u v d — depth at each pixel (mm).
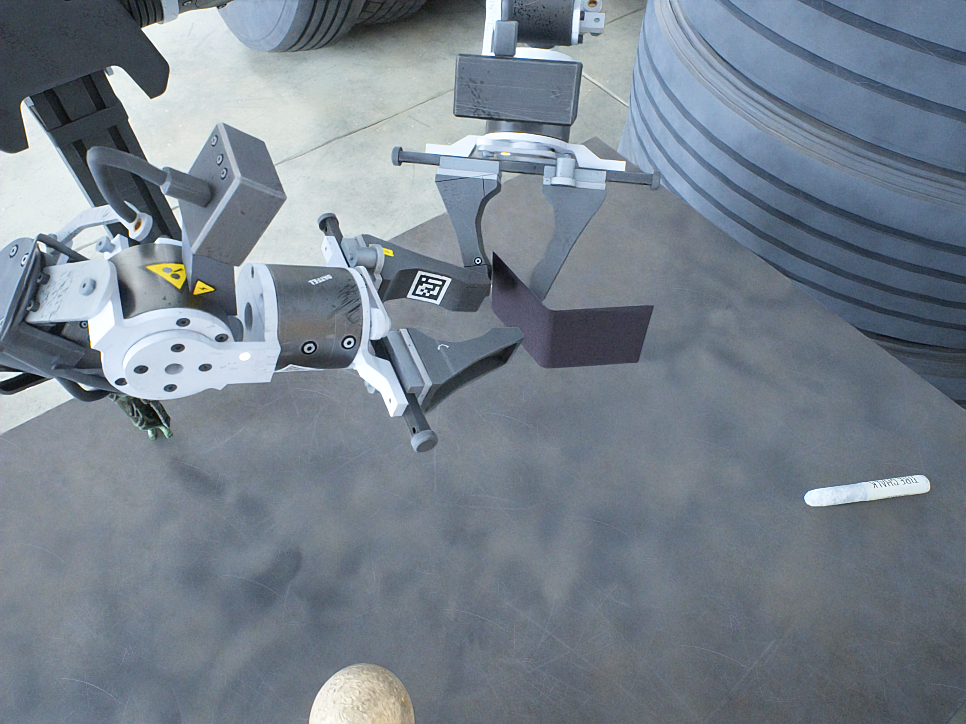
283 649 513
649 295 716
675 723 484
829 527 568
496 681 500
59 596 536
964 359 1040
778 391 646
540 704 491
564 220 446
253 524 571
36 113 564
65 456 608
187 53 2577
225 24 2697
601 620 525
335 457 607
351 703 308
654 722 484
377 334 354
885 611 528
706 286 723
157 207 675
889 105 778
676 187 1111
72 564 551
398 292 427
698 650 512
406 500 583
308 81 2468
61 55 507
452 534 565
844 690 496
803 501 581
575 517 573
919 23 707
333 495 585
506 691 496
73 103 557
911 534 564
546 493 586
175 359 305
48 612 529
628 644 515
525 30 435
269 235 2011
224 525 570
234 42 2620
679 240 763
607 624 523
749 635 518
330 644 515
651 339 682
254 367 330
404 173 2171
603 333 453
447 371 364
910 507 578
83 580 544
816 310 703
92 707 491
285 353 339
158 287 302
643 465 601
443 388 388
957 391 1059
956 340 980
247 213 278
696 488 588
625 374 658
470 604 532
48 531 567
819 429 622
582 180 444
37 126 2318
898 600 533
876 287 948
